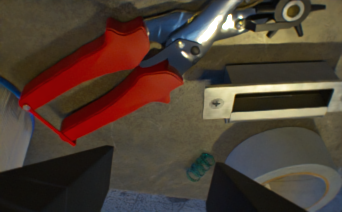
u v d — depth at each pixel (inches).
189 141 12.65
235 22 8.94
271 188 14.68
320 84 9.51
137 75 9.53
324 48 10.06
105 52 8.75
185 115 11.68
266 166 11.50
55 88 9.35
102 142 12.38
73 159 2.09
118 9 8.77
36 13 8.67
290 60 10.31
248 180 2.23
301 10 8.57
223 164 2.55
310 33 9.66
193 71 10.37
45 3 8.50
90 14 8.81
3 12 8.57
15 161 9.40
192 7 8.87
